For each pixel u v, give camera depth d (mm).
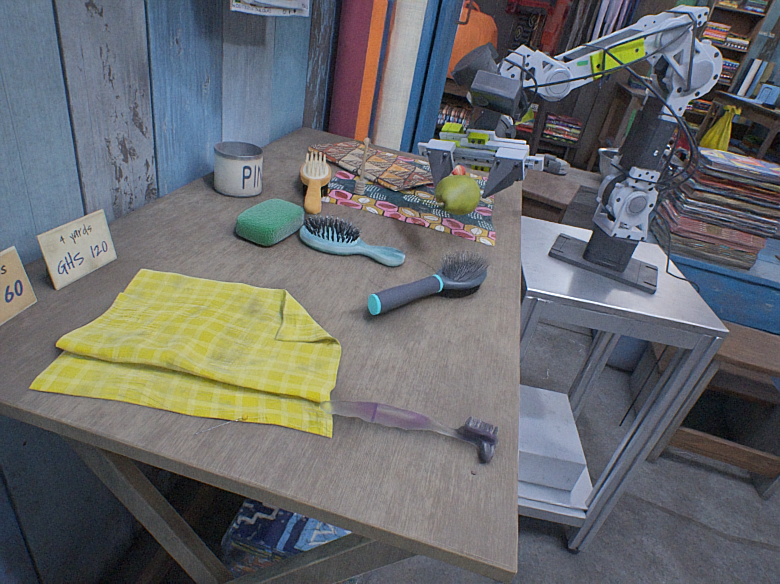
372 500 402
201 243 700
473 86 704
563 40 4201
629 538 1283
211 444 419
